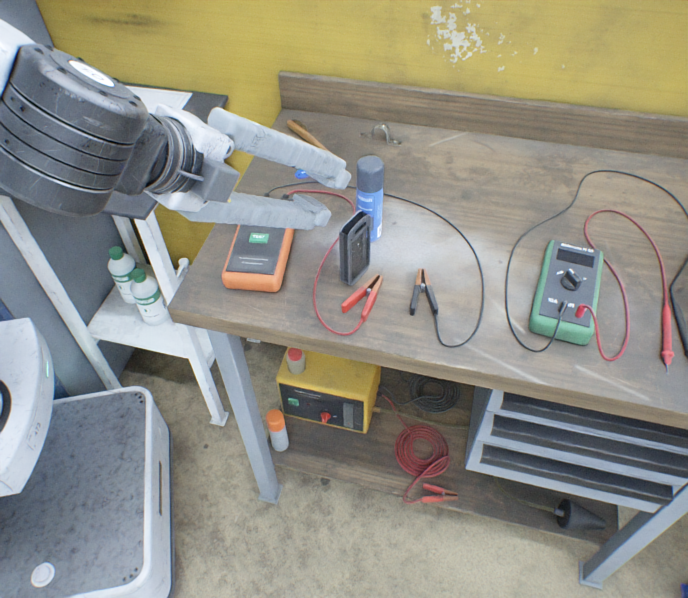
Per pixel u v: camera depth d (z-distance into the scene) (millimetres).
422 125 1224
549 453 1041
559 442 955
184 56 1284
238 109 1353
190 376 1890
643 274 947
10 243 1332
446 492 1443
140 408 1497
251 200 657
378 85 1183
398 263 977
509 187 1093
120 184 462
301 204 777
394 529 1563
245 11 1169
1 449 1041
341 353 897
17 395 1111
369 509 1599
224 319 913
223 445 1732
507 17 1048
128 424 1469
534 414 909
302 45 1192
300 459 1527
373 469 1504
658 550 1510
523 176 1113
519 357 851
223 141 519
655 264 960
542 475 1050
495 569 1492
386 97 1197
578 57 1068
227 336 1027
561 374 831
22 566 1257
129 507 1333
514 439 981
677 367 833
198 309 926
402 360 868
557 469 1039
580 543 1527
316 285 951
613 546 1296
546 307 857
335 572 1498
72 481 1377
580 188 1086
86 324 1672
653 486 1015
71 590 1223
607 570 1371
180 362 1926
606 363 840
